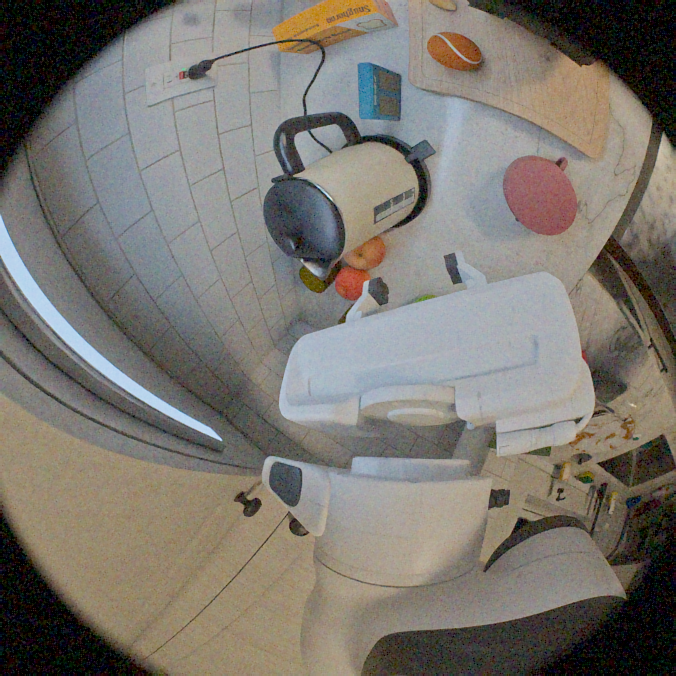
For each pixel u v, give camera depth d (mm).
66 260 118
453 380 104
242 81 171
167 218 265
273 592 223
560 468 589
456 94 142
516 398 81
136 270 260
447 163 256
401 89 181
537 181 159
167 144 173
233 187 345
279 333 816
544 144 133
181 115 151
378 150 242
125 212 186
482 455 514
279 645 132
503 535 491
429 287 470
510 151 179
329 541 74
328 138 313
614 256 509
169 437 146
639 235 110
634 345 182
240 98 202
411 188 276
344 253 259
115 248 202
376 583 52
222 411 704
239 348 647
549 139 121
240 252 469
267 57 149
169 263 318
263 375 782
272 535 286
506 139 168
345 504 79
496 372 94
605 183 95
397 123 238
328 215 206
